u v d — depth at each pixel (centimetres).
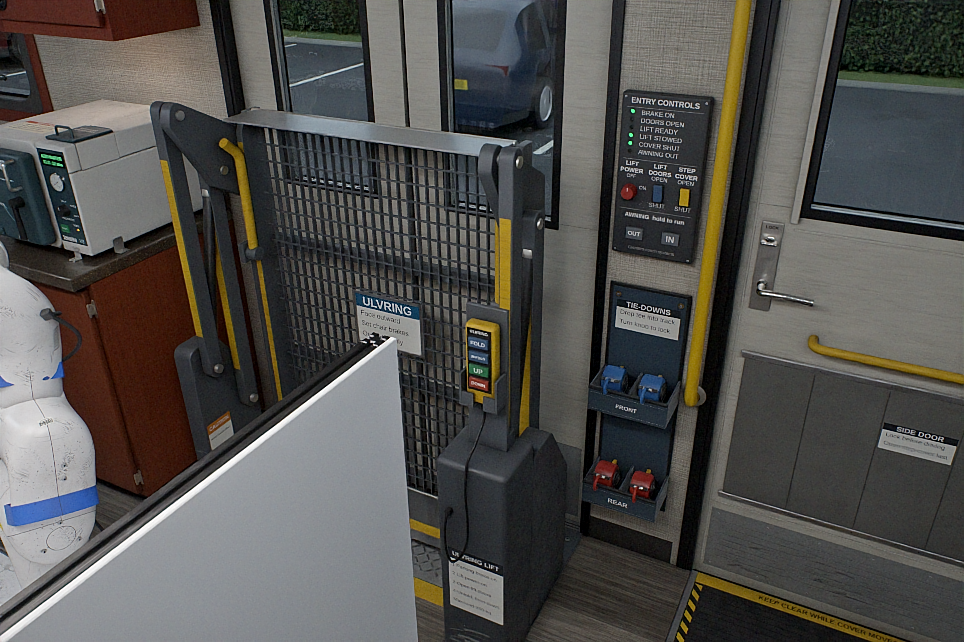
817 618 221.8
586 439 234.2
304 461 62.8
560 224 212.1
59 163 211.1
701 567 238.9
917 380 185.1
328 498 67.1
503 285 177.1
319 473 65.1
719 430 215.5
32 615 43.9
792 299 183.9
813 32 164.2
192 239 222.9
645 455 226.4
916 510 198.4
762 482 215.5
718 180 176.0
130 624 50.2
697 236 192.0
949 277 172.4
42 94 279.9
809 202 178.8
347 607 73.9
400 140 192.0
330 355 252.1
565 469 218.4
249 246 233.1
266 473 58.9
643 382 203.5
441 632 218.7
